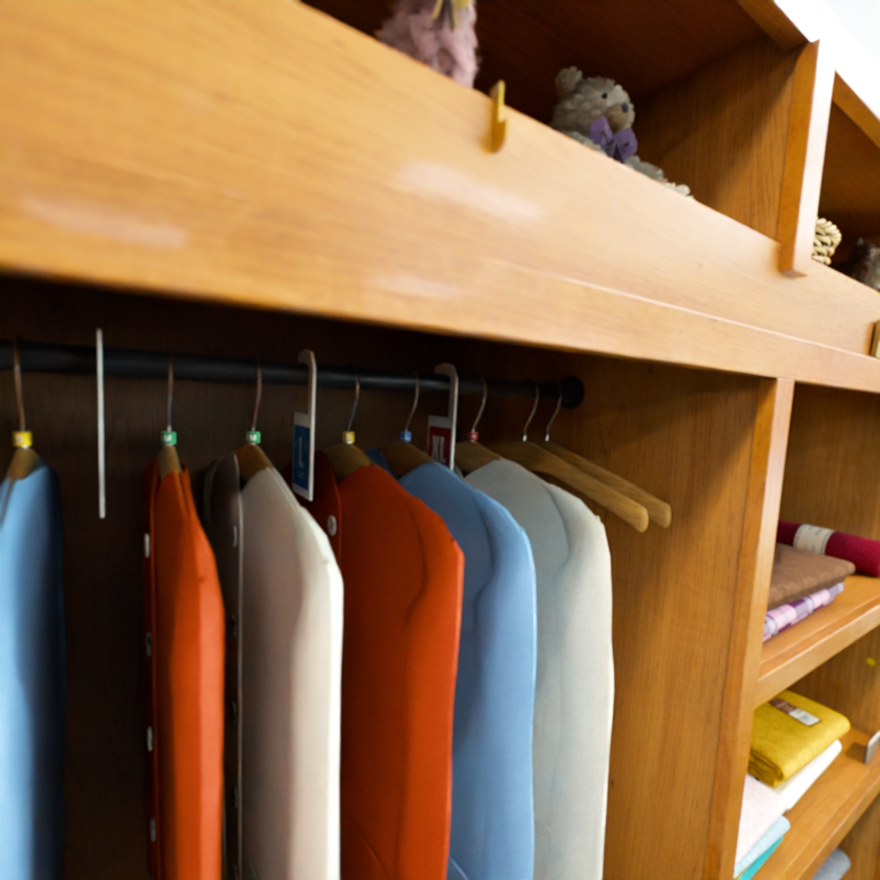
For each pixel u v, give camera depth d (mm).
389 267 272
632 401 715
